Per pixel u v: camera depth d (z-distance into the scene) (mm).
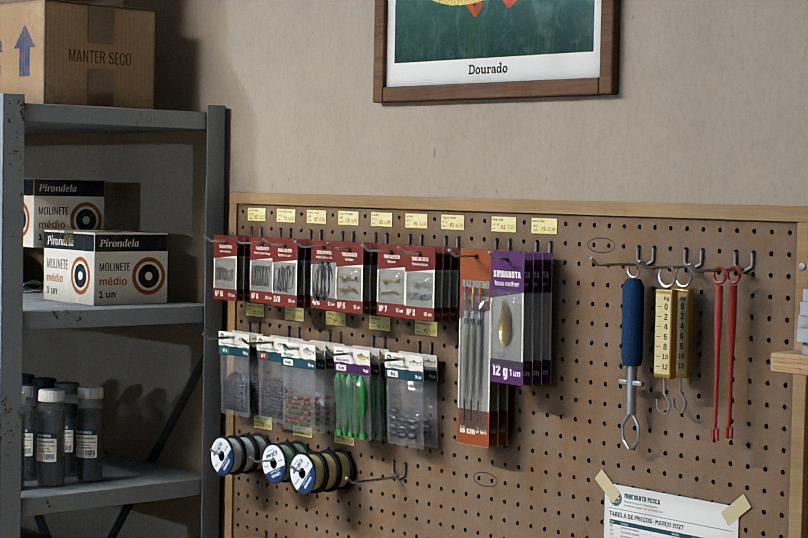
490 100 2413
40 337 3326
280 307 2735
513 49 2368
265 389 2690
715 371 2041
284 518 2735
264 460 2649
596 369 2245
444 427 2459
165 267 2868
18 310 2621
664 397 2162
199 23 2925
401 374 2464
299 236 2697
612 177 2250
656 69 2193
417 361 2437
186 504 2972
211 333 2854
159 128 2820
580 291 2264
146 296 2847
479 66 2417
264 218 2761
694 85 2148
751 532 2066
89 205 2978
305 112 2717
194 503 2955
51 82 2713
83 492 2715
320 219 2657
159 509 3034
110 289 2805
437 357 2446
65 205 2948
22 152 2613
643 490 2187
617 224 2215
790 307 2021
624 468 2212
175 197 2984
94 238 2783
